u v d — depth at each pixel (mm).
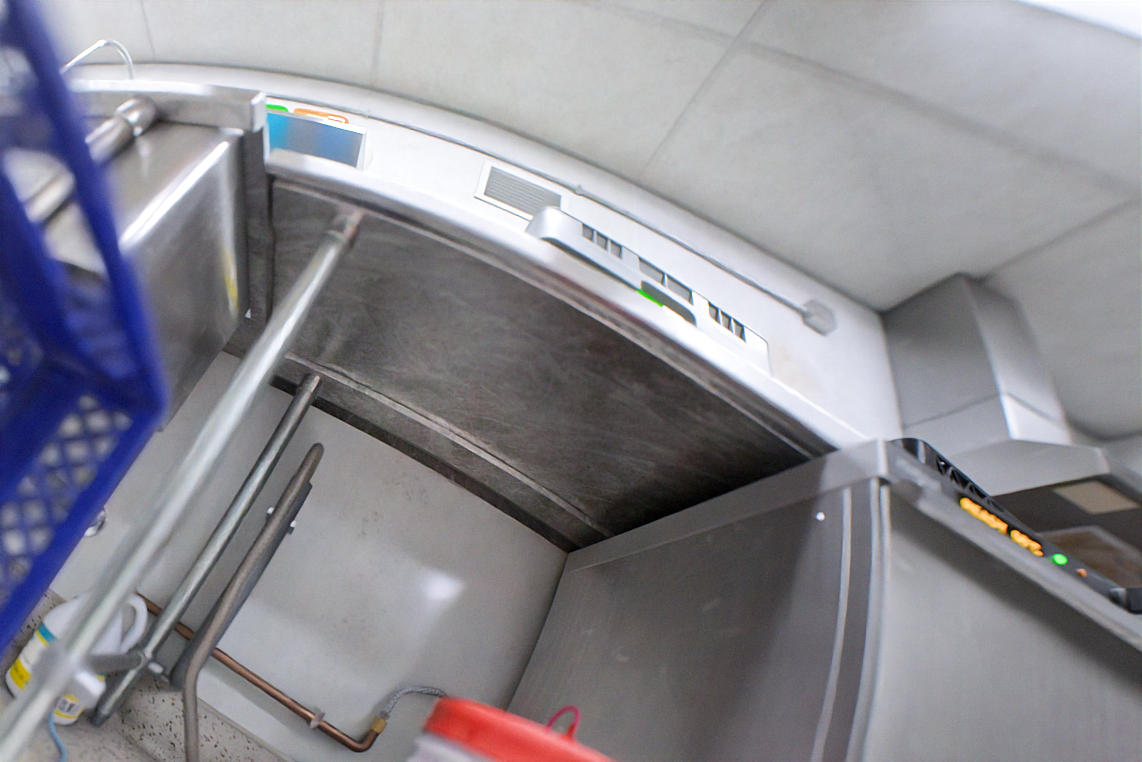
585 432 520
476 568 801
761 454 273
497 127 1151
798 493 217
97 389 381
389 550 871
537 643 669
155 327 631
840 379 505
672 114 651
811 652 163
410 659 790
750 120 494
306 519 944
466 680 739
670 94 616
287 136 1100
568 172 1008
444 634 783
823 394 524
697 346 274
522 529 789
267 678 863
